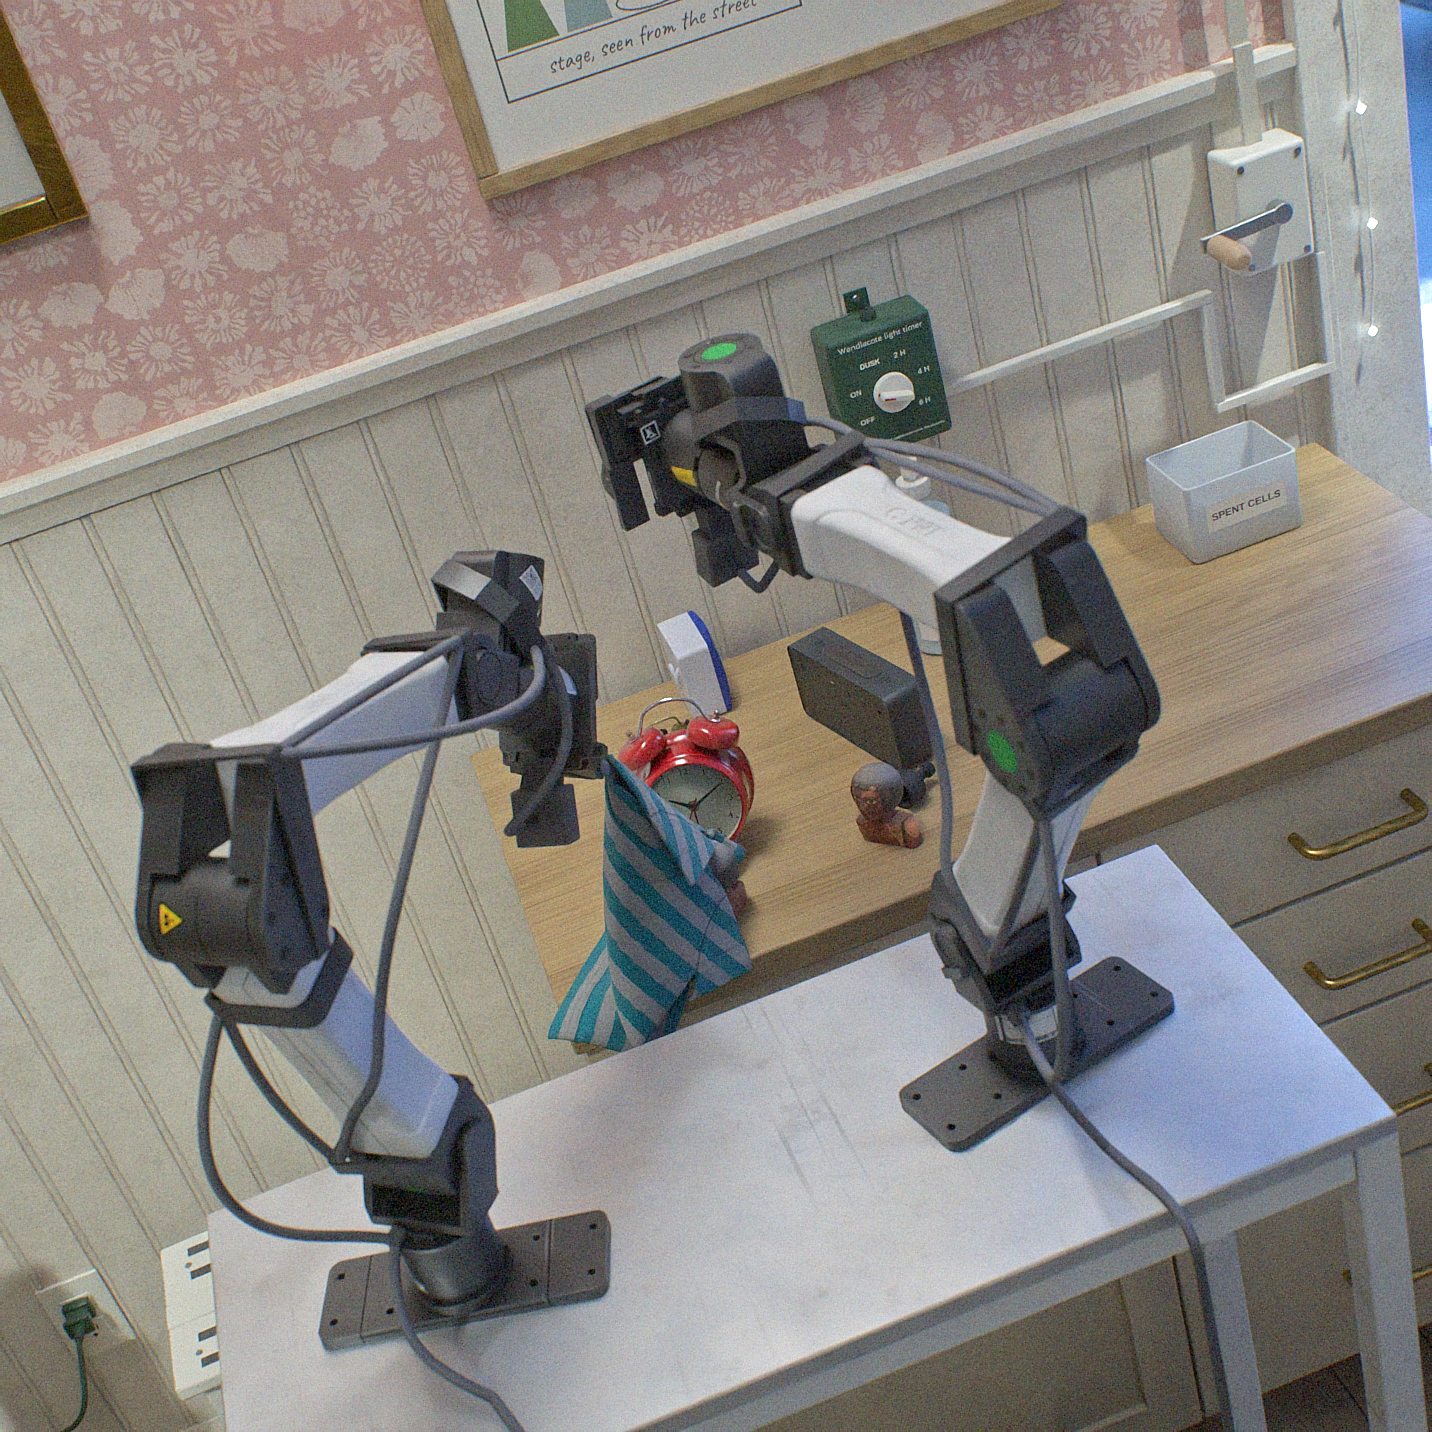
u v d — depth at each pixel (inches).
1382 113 78.24
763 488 50.53
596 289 72.92
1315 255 80.18
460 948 85.14
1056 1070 47.26
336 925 82.98
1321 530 78.01
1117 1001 56.38
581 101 70.03
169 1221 87.55
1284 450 77.72
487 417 74.69
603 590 79.25
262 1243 57.40
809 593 81.83
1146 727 45.42
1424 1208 80.76
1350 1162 51.48
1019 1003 53.45
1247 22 75.78
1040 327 79.18
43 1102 83.07
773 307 75.80
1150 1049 55.07
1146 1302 78.77
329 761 46.95
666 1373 49.98
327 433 73.32
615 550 78.60
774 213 74.20
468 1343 52.38
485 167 69.92
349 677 49.75
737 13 70.09
